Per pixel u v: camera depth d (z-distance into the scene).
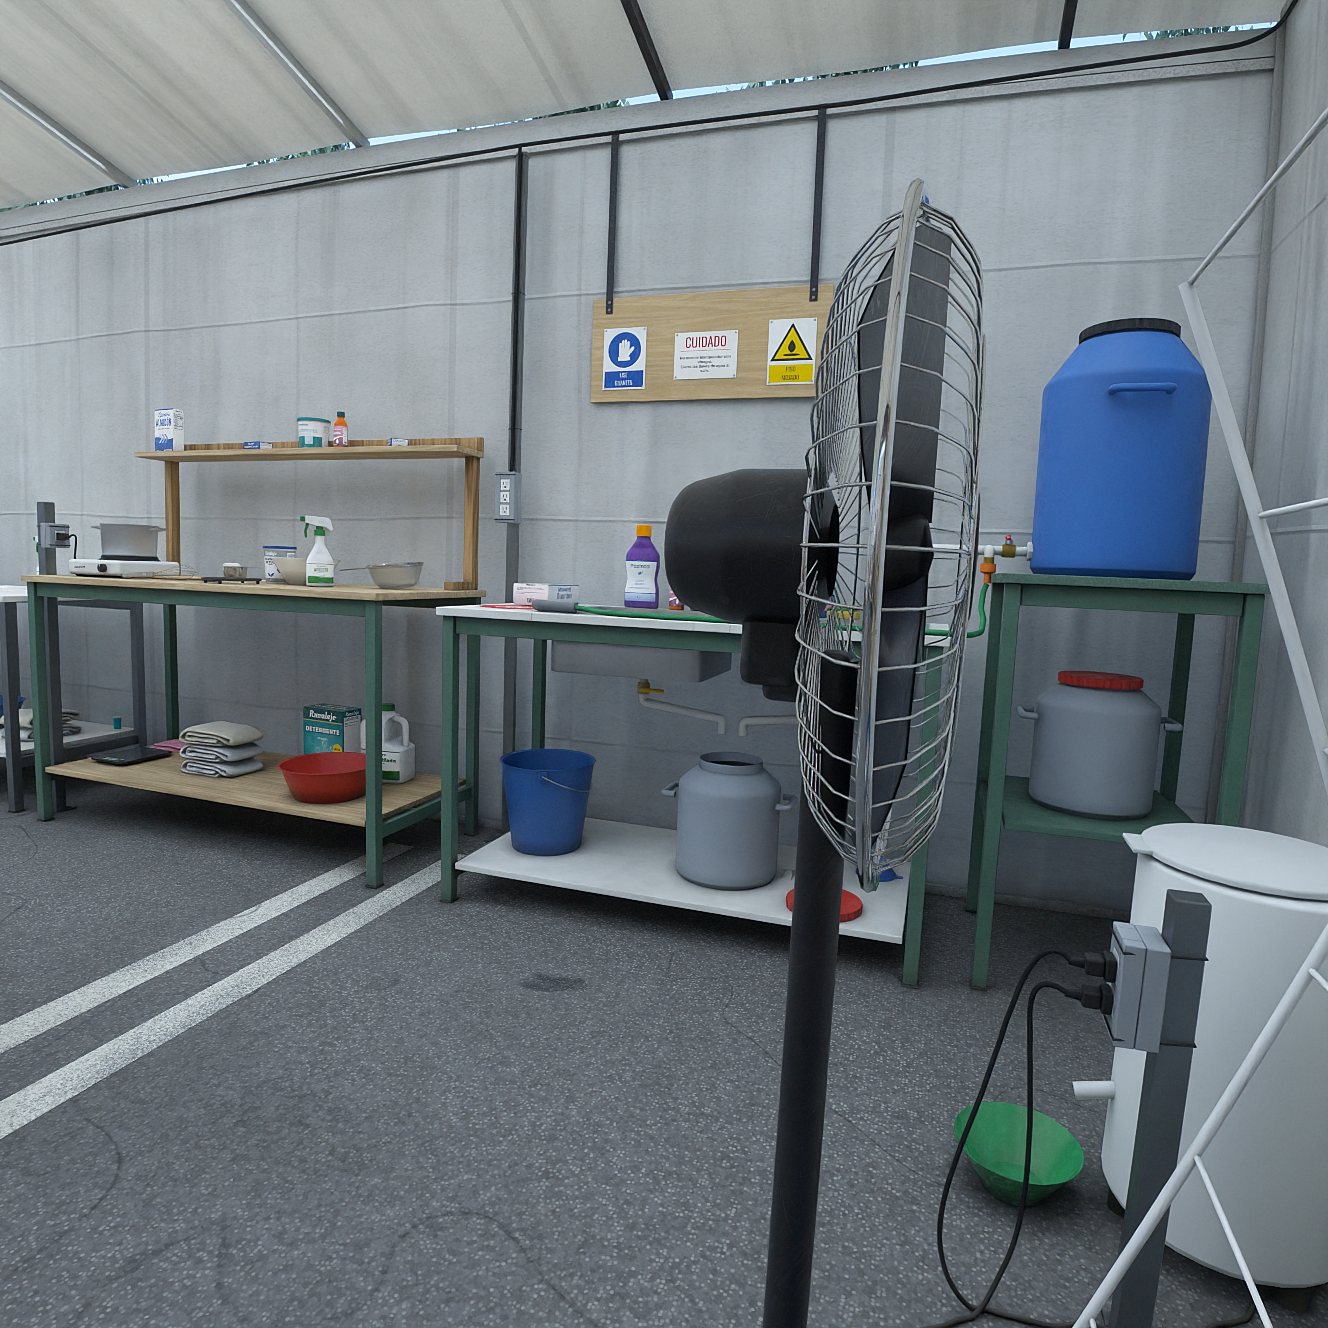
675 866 2.383
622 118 2.655
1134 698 1.952
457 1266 1.116
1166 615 2.302
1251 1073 0.854
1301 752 1.773
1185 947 0.933
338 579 3.172
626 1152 1.361
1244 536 2.207
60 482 3.598
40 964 1.873
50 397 3.576
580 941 2.141
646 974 1.979
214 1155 1.301
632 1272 1.120
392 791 2.750
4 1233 1.115
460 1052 1.625
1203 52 2.062
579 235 2.744
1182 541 1.848
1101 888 2.418
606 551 2.813
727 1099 1.513
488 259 2.855
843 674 0.522
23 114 3.020
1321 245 1.819
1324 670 1.692
